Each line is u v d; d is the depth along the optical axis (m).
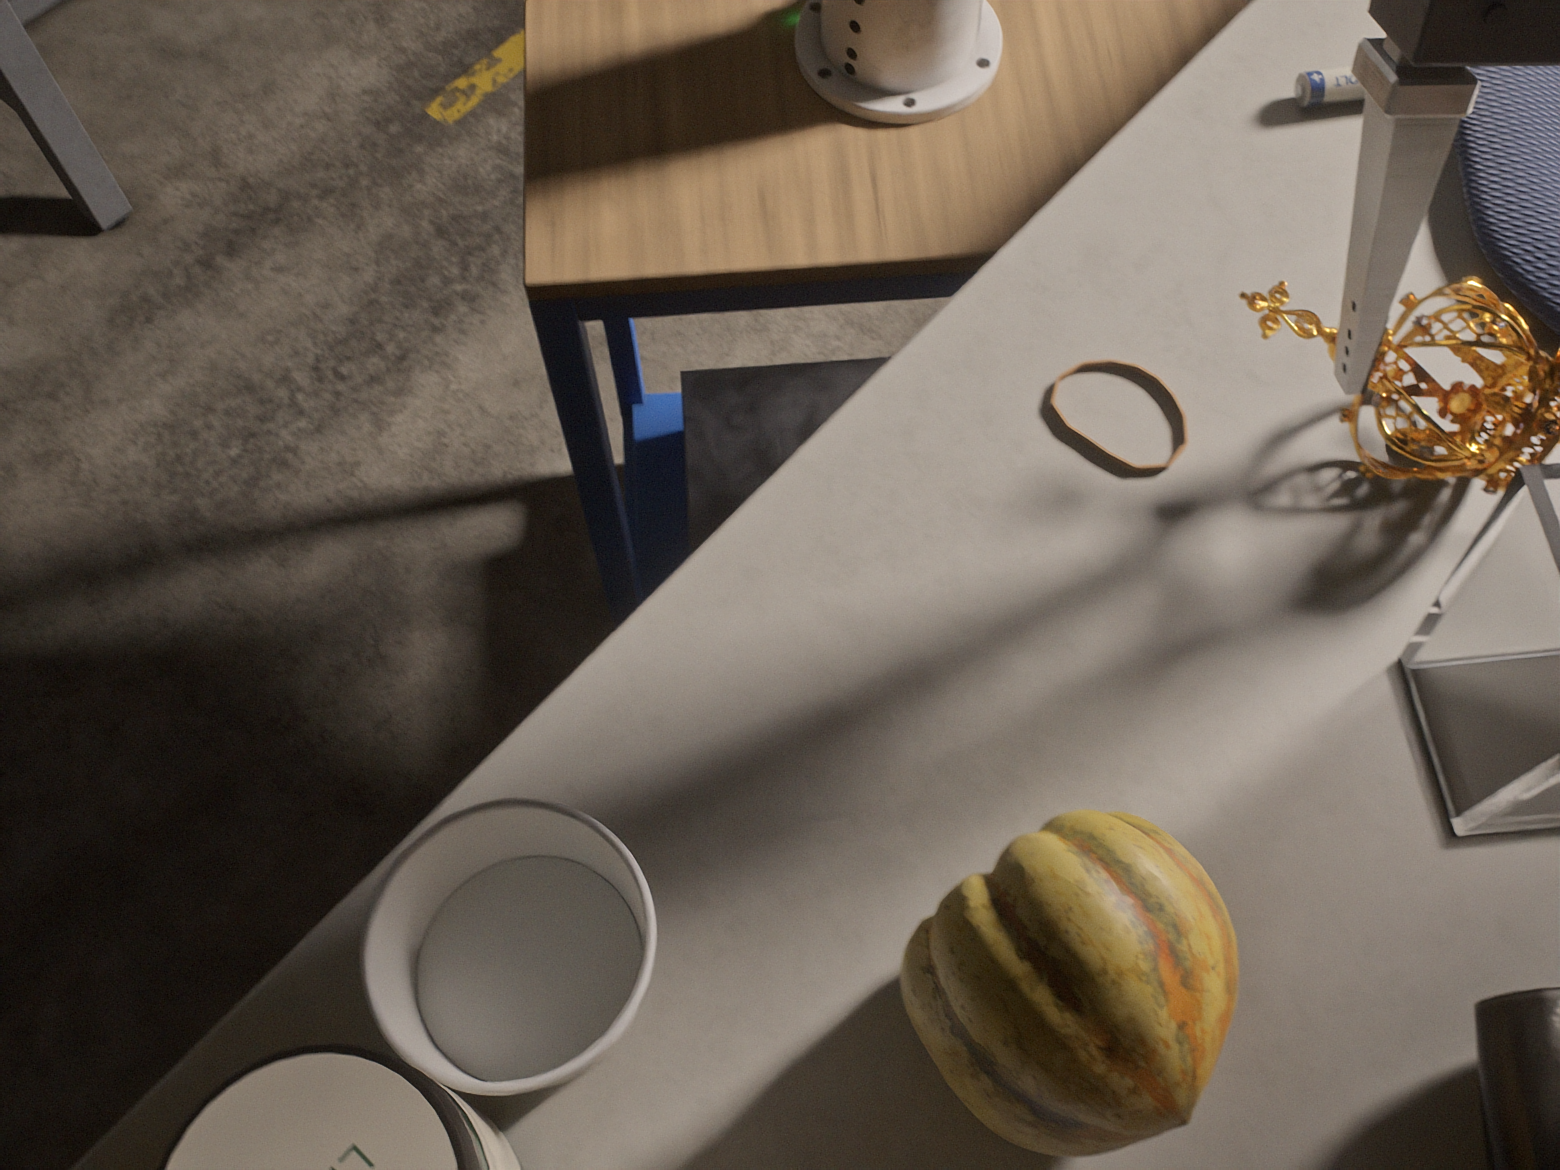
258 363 1.667
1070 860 0.394
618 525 1.066
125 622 1.521
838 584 0.530
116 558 1.555
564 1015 0.456
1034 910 0.389
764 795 0.494
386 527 1.570
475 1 1.924
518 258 1.732
